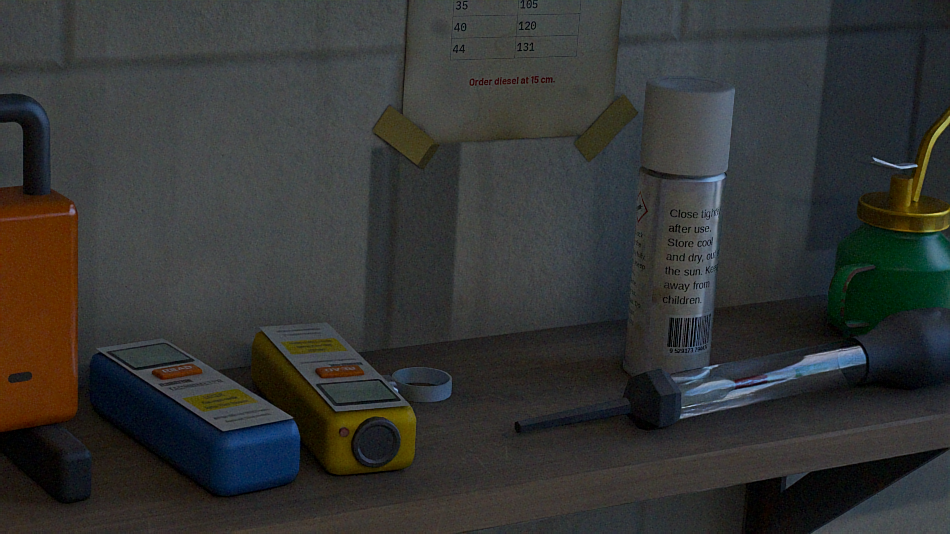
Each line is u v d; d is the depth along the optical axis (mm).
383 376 1178
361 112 1205
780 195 1380
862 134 1402
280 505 1015
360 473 1060
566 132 1279
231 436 1008
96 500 1008
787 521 1413
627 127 1303
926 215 1302
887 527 1515
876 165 1286
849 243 1330
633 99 1299
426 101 1223
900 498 1513
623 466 1090
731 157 1351
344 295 1232
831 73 1374
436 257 1258
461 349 1262
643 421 1136
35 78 1102
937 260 1307
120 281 1157
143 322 1171
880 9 1380
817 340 1319
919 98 1419
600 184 1304
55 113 1112
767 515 1432
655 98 1183
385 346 1256
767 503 1431
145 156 1145
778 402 1201
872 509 1502
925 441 1195
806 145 1380
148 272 1164
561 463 1089
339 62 1189
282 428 1023
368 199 1223
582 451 1108
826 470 1372
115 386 1088
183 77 1144
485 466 1079
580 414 1118
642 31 1289
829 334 1333
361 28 1190
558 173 1286
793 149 1375
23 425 1012
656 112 1184
